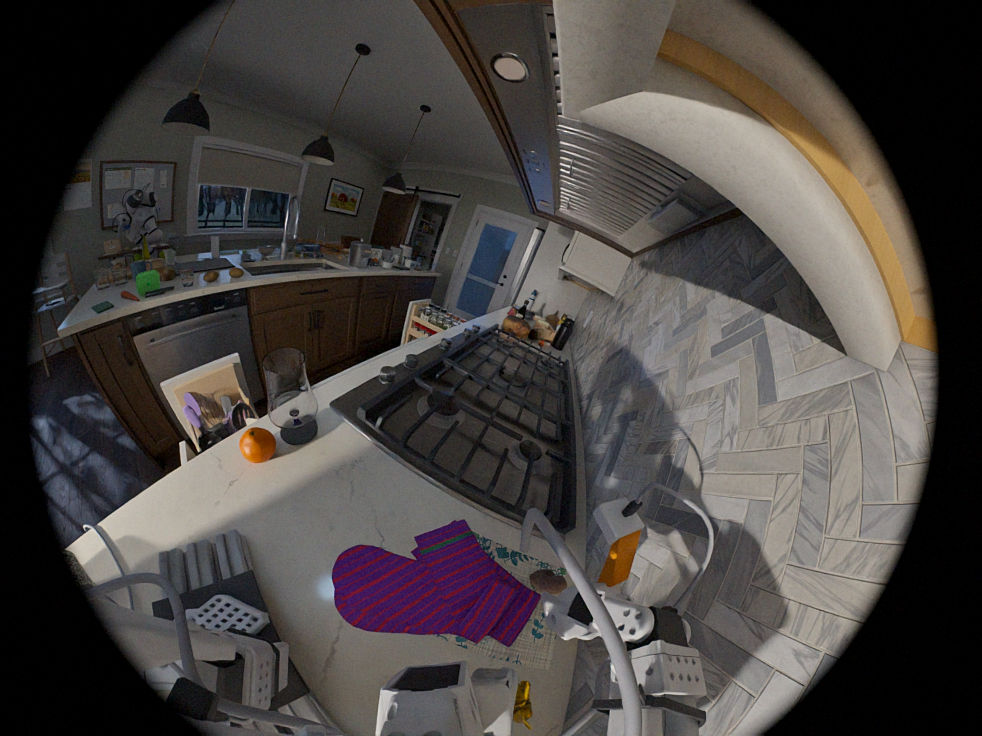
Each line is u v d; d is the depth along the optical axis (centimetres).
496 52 10.9
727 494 11.9
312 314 116.2
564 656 12.8
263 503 17.2
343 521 21.6
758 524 7.0
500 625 15.9
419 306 138.9
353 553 18.6
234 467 17.9
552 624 10.6
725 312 20.9
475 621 15.3
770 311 12.2
